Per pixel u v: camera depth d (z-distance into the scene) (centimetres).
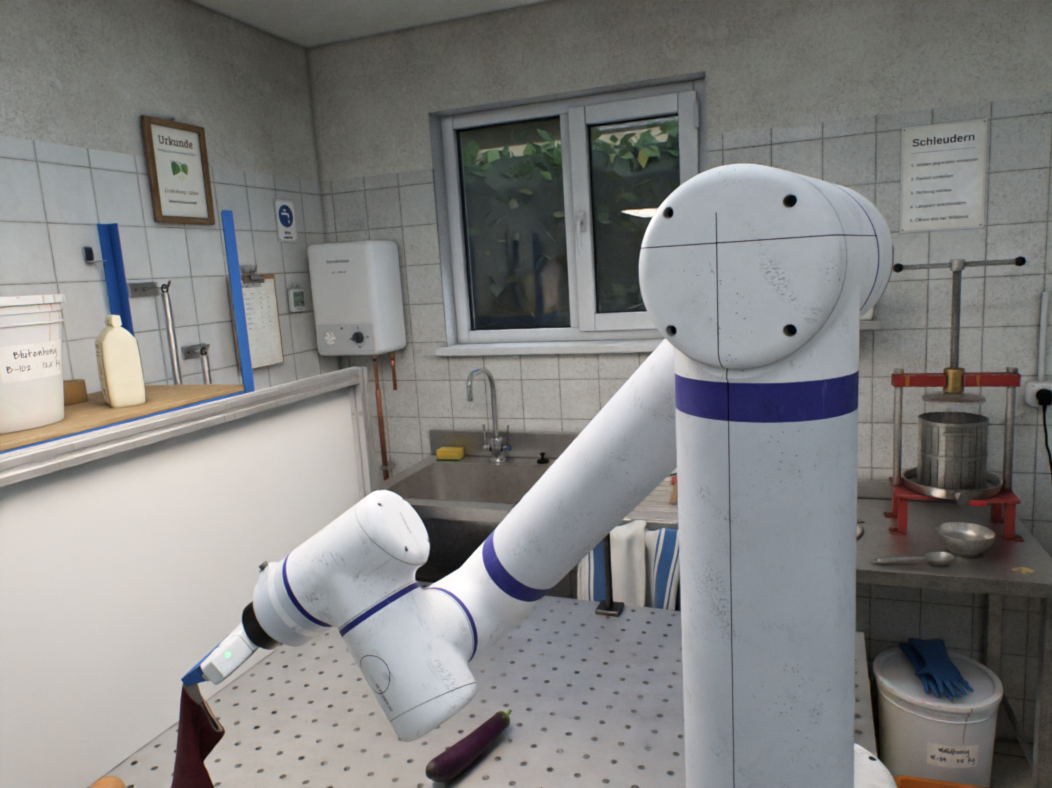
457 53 263.9
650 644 167.9
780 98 230.7
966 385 203.3
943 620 240.7
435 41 265.9
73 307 193.0
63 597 127.2
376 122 279.4
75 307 193.6
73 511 128.8
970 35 211.2
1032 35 206.3
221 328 242.2
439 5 247.8
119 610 137.3
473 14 258.5
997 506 213.0
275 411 176.1
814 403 49.0
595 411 269.3
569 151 265.7
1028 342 219.2
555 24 250.4
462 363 284.4
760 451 49.8
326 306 274.1
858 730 133.8
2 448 131.7
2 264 176.0
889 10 216.8
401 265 286.2
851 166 227.2
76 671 129.4
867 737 131.5
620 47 244.4
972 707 204.7
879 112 222.1
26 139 181.6
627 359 261.8
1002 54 209.4
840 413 50.0
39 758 123.4
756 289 46.5
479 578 87.5
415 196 279.1
